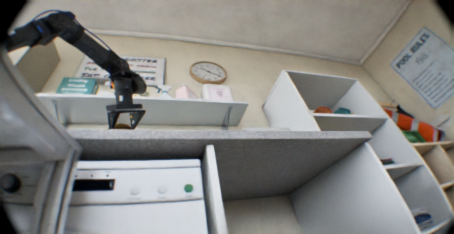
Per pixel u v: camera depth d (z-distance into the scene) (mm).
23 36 399
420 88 1925
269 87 1804
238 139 552
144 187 462
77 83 1156
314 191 945
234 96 1615
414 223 521
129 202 435
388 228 590
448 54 1622
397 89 2175
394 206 581
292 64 2190
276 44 2242
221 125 1372
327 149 701
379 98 2170
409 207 1078
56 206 301
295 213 1083
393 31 2177
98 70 1447
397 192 586
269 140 583
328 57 2459
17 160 339
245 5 1833
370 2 1934
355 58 2573
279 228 1010
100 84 1380
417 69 1946
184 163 528
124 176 468
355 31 2224
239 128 1401
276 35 2147
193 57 1850
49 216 285
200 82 1622
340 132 663
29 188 391
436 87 1769
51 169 337
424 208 963
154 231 411
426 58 1845
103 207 417
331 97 1608
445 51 1648
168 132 511
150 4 1689
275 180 889
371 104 1367
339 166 810
